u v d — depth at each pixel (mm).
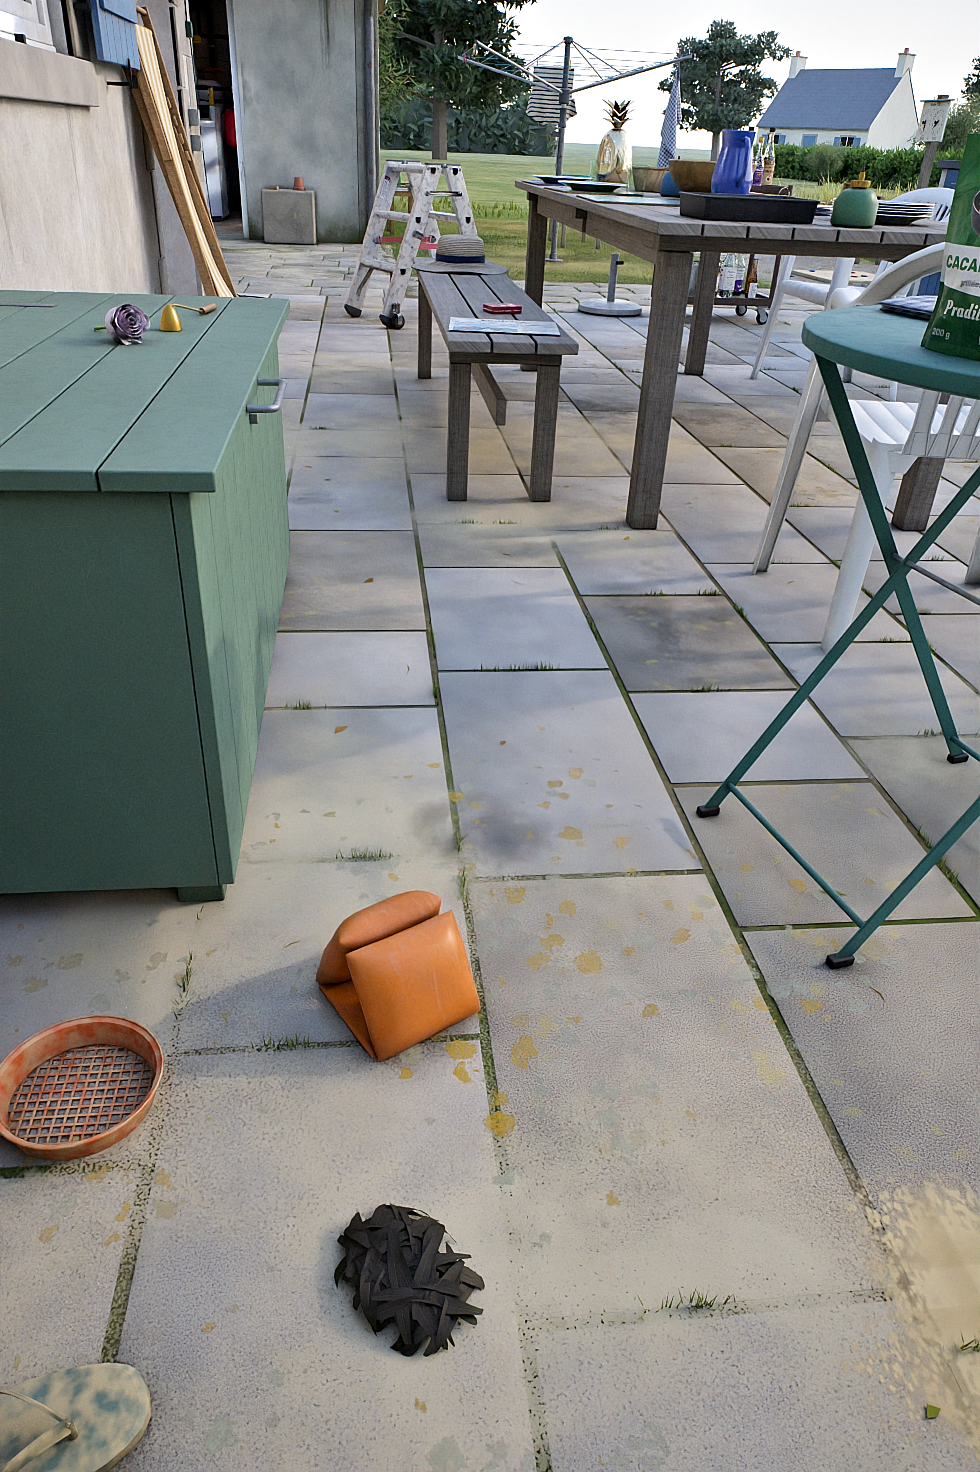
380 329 5270
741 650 2048
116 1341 837
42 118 2925
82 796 1172
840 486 3109
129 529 1015
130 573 1039
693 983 1221
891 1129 1049
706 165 3082
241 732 1363
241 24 8434
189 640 1087
